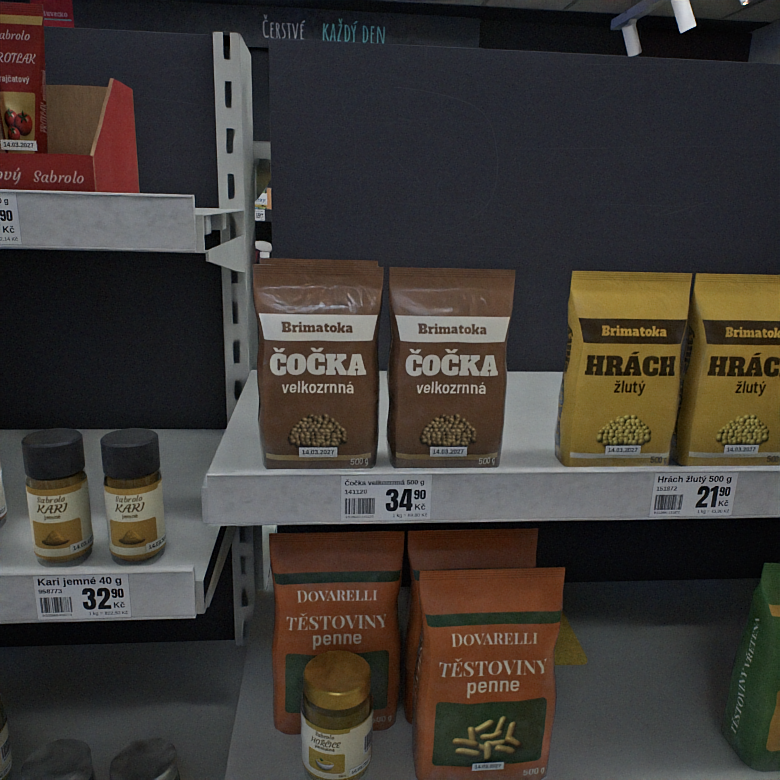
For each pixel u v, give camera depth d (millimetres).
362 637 686
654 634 897
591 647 866
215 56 770
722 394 563
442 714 627
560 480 542
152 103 791
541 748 649
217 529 630
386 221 851
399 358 536
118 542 550
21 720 827
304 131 814
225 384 888
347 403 536
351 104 811
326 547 687
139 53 776
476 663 618
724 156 867
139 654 952
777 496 564
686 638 890
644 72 831
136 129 797
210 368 881
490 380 542
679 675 819
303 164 824
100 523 635
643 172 863
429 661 621
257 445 616
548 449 628
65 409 878
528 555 706
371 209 845
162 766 636
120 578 530
